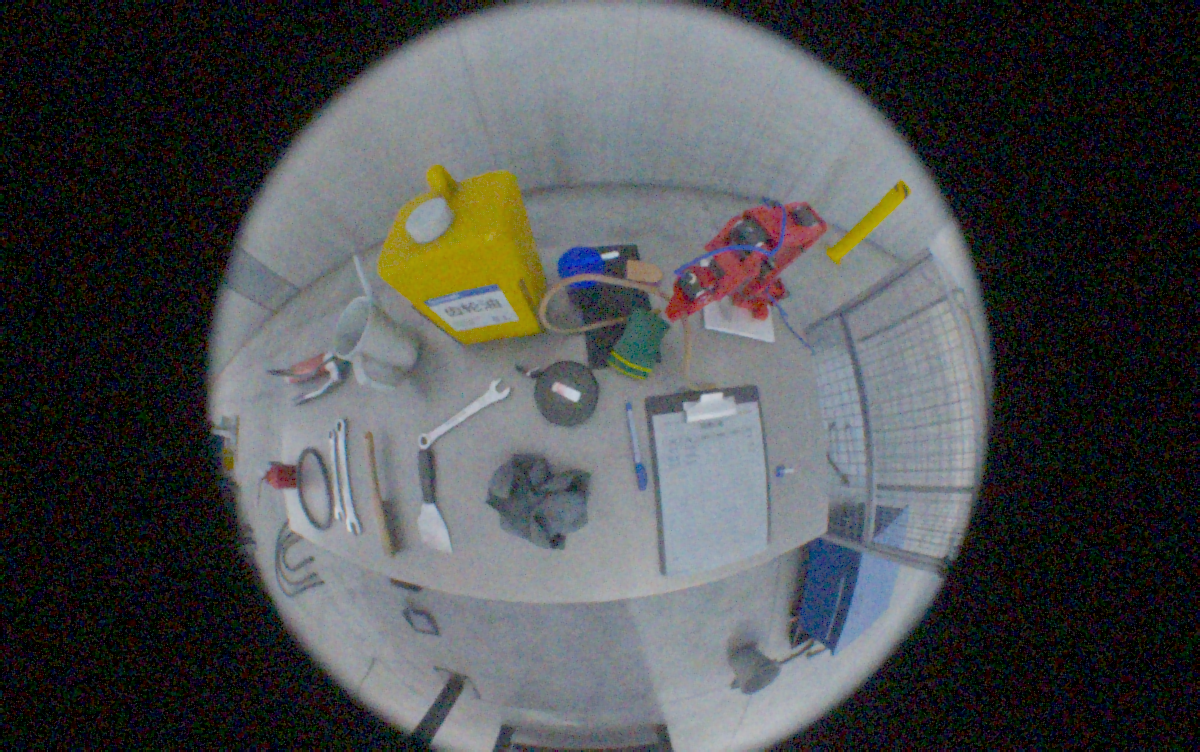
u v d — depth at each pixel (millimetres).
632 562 365
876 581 533
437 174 178
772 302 409
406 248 201
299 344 446
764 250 187
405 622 943
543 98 836
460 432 406
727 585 1068
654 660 957
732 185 1550
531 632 1004
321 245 1198
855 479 994
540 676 914
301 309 1448
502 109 853
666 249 484
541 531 348
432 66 381
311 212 826
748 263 214
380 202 1181
